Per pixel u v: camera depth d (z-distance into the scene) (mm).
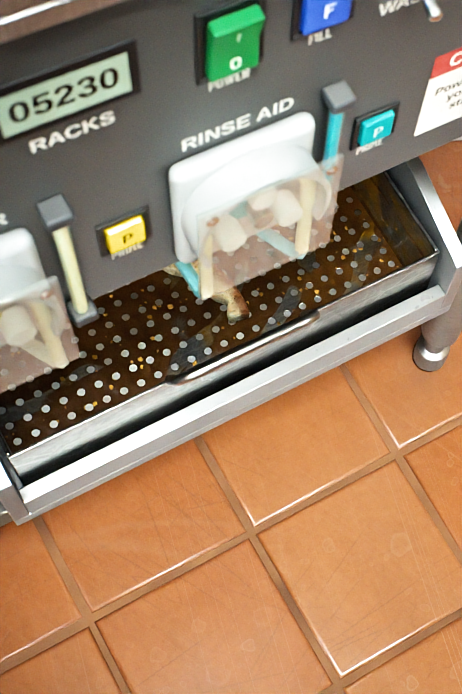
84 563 980
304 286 895
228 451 1041
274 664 971
